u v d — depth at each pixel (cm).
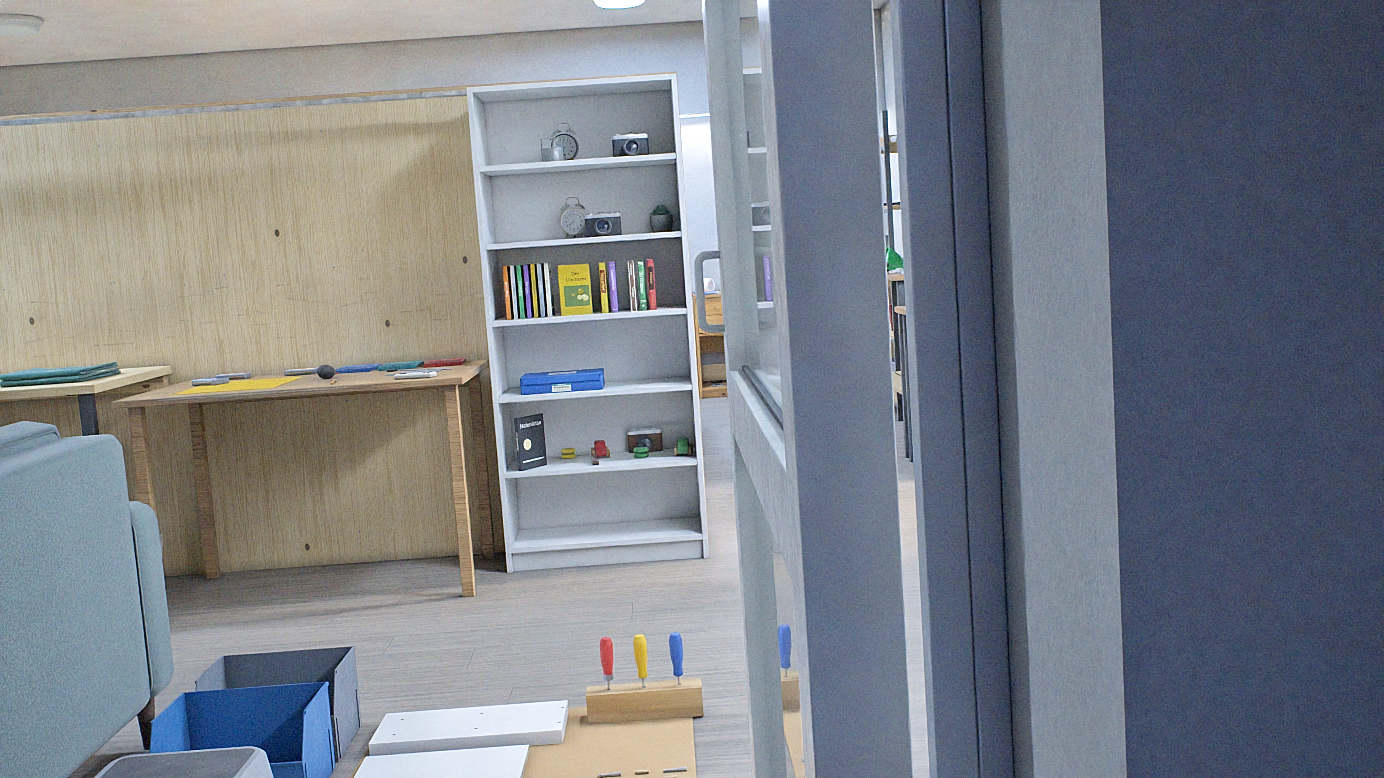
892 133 978.2
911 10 75.2
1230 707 59.1
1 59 950.7
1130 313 57.1
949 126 76.0
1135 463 57.8
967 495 78.3
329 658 326.2
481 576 473.1
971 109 75.8
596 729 313.1
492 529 499.6
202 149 491.1
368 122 491.5
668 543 478.1
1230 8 55.9
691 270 1007.3
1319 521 58.3
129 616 301.0
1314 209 56.8
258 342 499.0
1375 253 57.1
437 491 506.5
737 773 282.6
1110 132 56.3
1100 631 61.6
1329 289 57.2
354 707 322.2
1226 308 57.2
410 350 500.7
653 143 492.0
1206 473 57.9
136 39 908.6
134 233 493.8
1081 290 60.9
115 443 301.7
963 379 77.5
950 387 77.5
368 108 491.0
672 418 502.9
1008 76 70.6
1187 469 57.9
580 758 295.9
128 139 490.1
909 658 350.5
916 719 306.6
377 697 348.4
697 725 312.3
